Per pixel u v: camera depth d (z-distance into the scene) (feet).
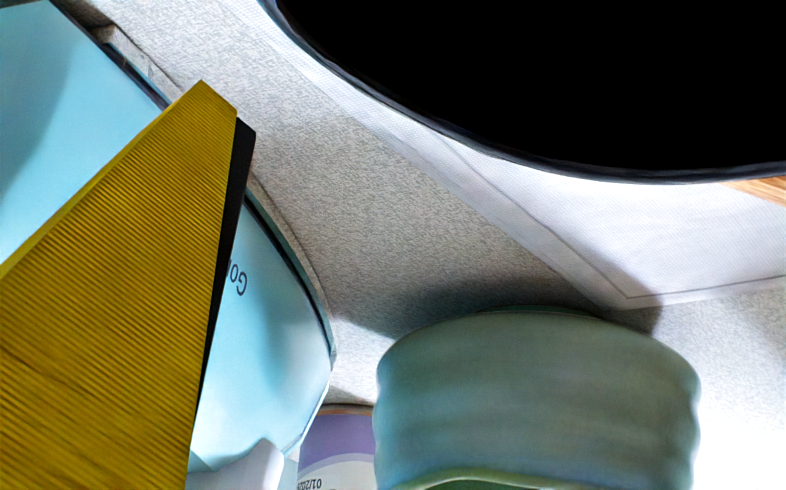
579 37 0.771
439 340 1.617
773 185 1.217
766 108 0.737
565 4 0.775
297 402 1.700
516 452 1.534
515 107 0.742
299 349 1.659
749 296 1.623
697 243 1.487
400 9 0.715
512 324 1.583
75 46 1.141
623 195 1.399
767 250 1.485
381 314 1.783
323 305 1.712
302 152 1.389
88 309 0.191
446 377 1.591
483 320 1.601
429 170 1.394
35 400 0.171
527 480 1.518
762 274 1.543
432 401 1.594
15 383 0.170
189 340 0.206
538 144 0.737
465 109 0.723
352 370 1.998
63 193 1.141
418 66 0.712
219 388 1.467
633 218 1.445
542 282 1.640
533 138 0.738
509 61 0.752
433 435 1.580
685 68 0.763
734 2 0.766
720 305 1.656
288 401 1.658
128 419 0.183
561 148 0.740
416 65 0.712
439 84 0.718
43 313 0.183
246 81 1.270
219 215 0.237
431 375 1.608
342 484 2.091
